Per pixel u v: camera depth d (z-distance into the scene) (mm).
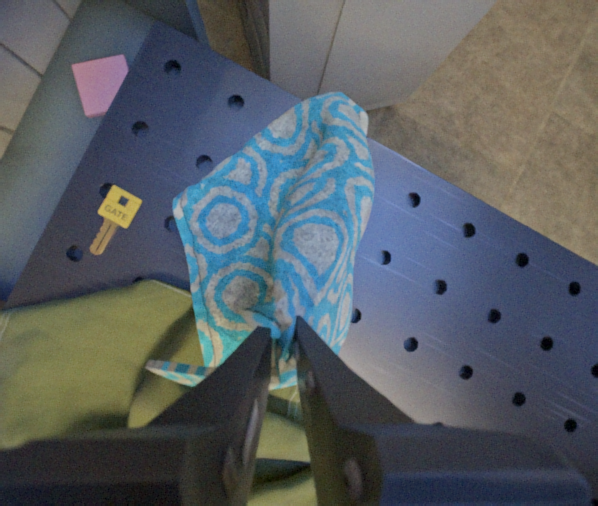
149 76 261
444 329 288
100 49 530
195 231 259
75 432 246
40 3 469
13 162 523
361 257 280
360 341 282
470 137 1019
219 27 947
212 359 240
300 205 177
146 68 261
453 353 289
